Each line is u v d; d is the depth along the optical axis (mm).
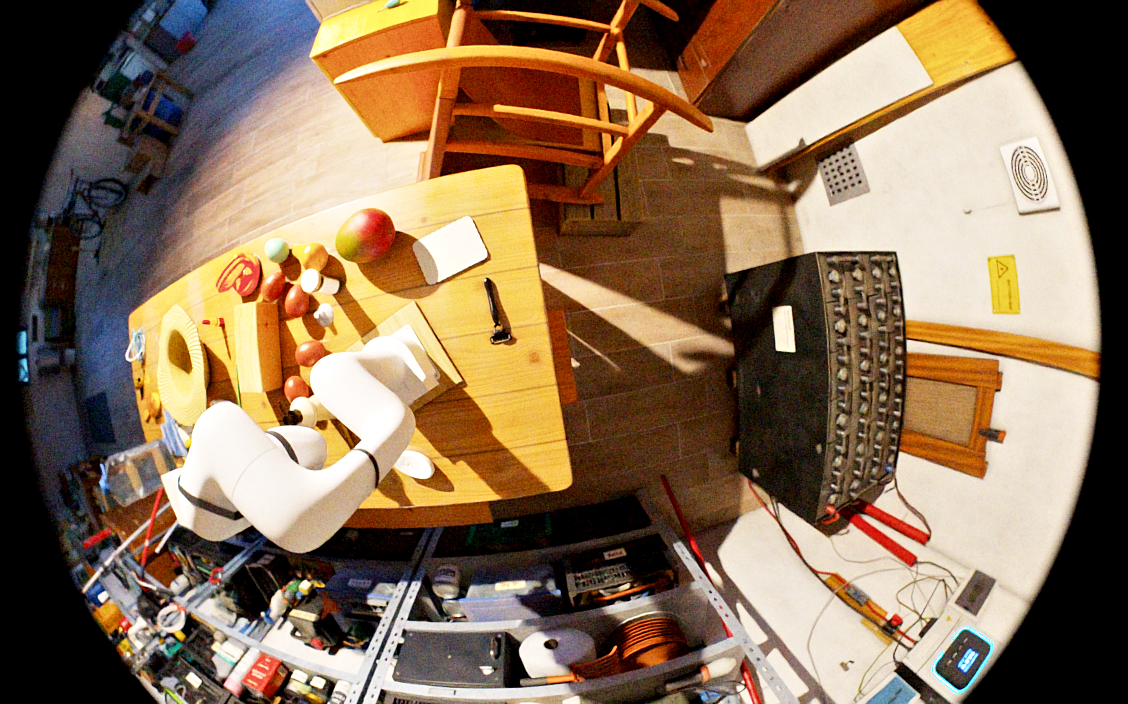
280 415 628
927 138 530
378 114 1095
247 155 1229
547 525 1354
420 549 1171
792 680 480
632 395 1483
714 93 1234
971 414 541
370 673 494
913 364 867
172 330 497
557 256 1428
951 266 620
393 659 816
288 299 566
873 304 880
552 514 1481
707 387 1514
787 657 590
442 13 721
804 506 966
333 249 625
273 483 193
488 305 662
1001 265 357
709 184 1471
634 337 1472
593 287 1446
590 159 876
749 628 806
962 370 594
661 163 1446
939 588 390
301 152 1278
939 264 682
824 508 902
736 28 812
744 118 1449
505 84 763
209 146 1168
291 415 479
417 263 645
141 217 1084
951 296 646
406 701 431
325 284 561
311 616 814
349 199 1329
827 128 959
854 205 1084
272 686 302
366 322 641
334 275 629
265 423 624
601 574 997
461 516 1024
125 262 1076
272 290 568
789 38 718
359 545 1312
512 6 1125
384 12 621
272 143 1248
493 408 672
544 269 1426
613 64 1399
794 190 1475
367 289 638
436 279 645
